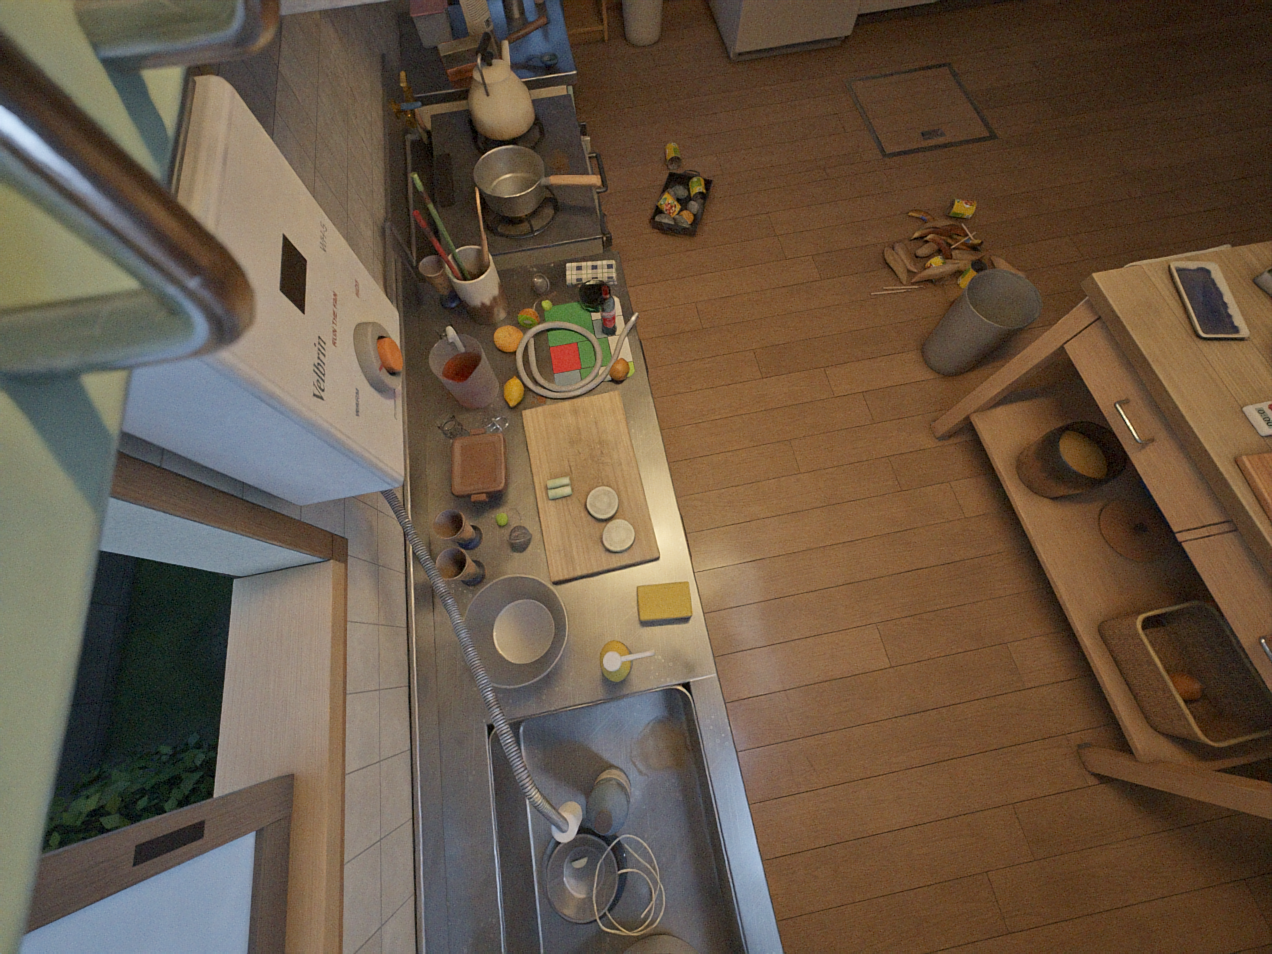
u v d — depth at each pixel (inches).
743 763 65.25
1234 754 56.69
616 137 106.59
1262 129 103.13
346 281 23.88
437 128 61.80
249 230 17.36
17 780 2.62
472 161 59.69
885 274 92.47
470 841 35.25
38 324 2.80
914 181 100.38
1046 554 64.89
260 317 17.03
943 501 77.06
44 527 2.95
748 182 101.25
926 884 60.43
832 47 115.37
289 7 17.50
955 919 59.22
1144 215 95.97
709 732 37.32
